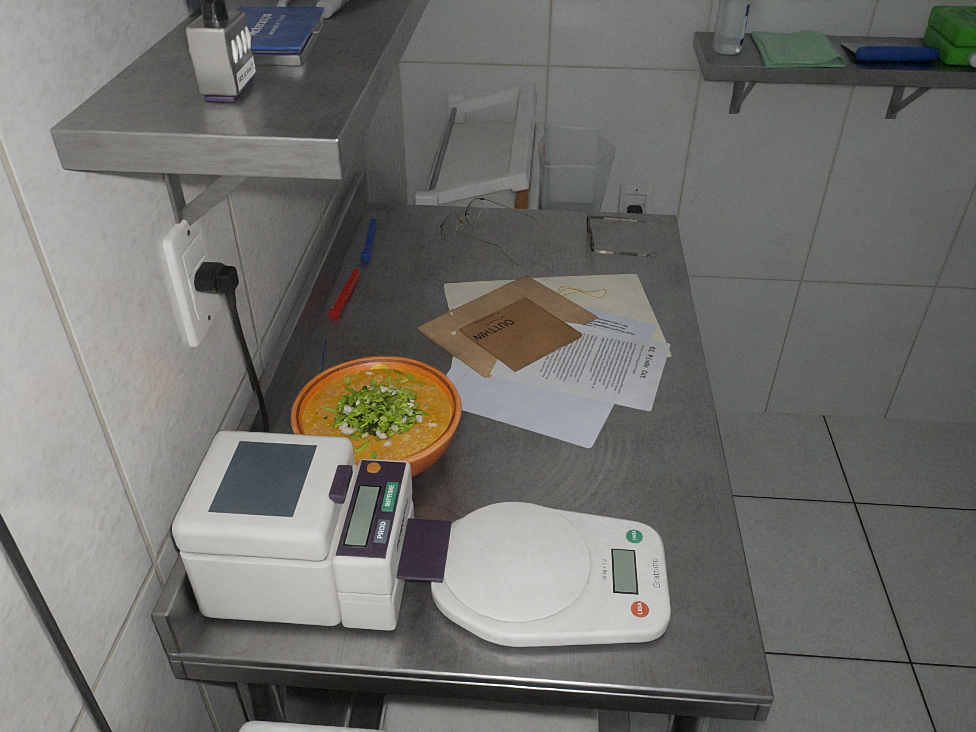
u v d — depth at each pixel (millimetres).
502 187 1483
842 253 2058
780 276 2111
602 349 1142
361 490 793
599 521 872
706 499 929
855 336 2203
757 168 1942
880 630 1822
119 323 684
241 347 872
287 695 1232
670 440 1004
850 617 1847
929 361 2233
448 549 829
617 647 783
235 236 931
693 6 1738
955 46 1584
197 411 851
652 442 1001
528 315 1195
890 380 2281
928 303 2125
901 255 2049
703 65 1643
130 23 677
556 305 1220
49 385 590
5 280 536
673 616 810
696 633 795
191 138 567
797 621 1839
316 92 627
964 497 2128
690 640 789
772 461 2228
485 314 1203
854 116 1851
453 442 1000
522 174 1465
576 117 1902
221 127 574
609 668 766
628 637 771
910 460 2232
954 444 2281
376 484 800
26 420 565
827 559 1973
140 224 711
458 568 811
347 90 630
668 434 1012
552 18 1775
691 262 2107
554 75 1848
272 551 728
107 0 640
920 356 2226
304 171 576
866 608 1866
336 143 561
